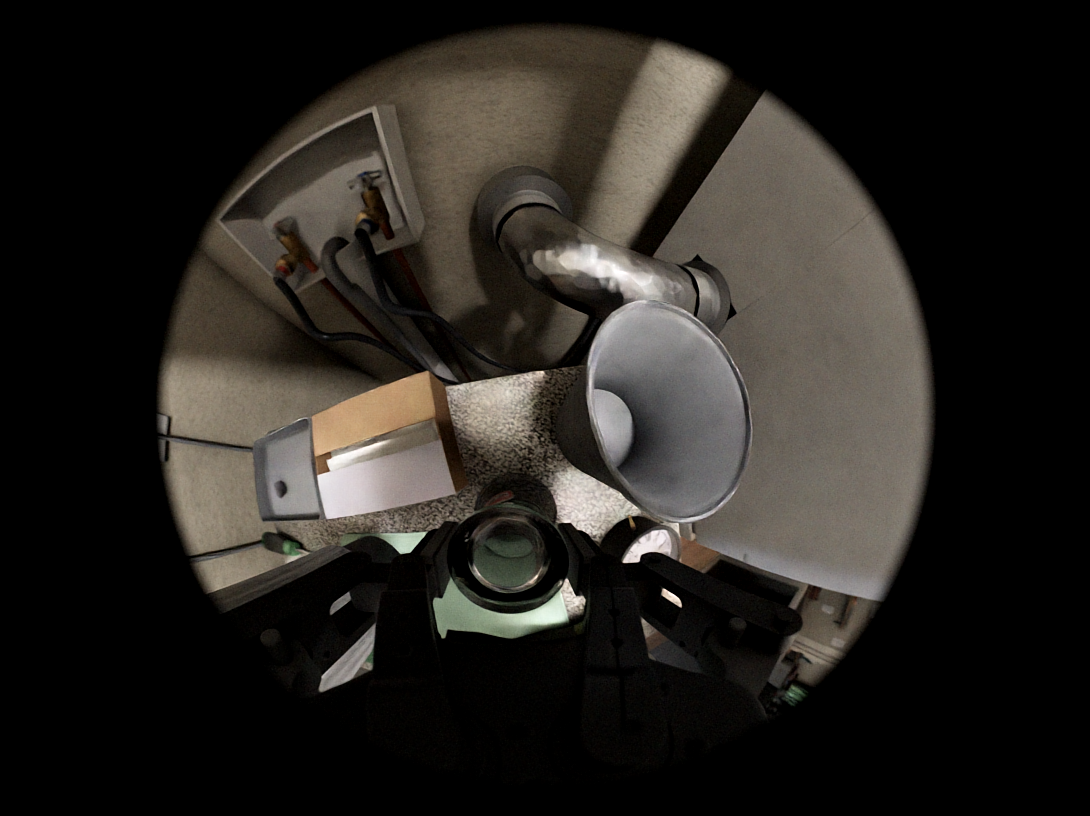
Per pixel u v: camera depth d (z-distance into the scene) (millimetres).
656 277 170
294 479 150
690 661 779
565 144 138
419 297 338
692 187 185
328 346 378
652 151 135
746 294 149
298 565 56
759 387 164
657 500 105
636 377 201
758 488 168
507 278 407
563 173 187
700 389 145
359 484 140
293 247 100
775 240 85
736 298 164
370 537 156
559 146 141
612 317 98
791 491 120
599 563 58
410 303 385
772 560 123
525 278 220
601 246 165
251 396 139
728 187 96
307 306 233
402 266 252
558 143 136
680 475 136
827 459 81
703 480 112
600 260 165
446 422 195
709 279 181
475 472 209
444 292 393
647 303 107
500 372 949
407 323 389
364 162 77
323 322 298
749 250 121
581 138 128
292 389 254
